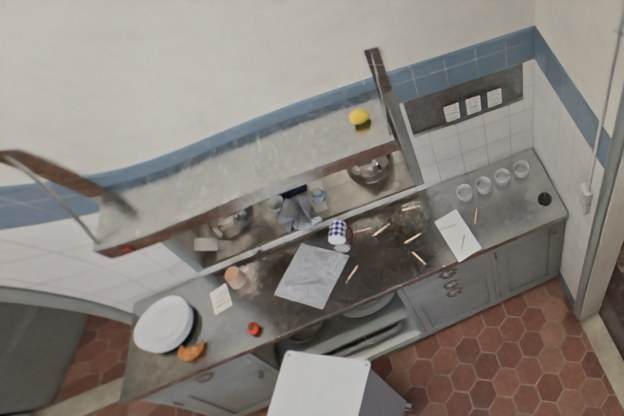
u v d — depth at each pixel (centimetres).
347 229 239.1
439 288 248.2
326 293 220.5
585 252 240.5
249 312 215.7
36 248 179.2
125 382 198.6
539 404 278.7
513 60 211.3
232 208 165.5
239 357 208.0
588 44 160.0
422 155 233.0
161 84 147.8
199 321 213.0
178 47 141.5
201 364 202.1
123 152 160.1
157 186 166.6
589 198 202.9
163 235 158.8
